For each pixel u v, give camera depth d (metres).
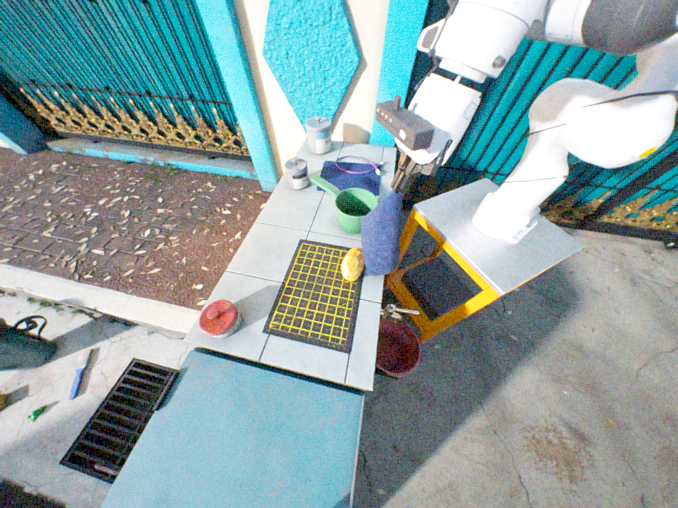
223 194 1.422
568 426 1.018
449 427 1.014
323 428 0.416
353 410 0.433
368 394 1.090
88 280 1.042
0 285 1.034
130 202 1.374
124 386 0.947
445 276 1.134
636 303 1.380
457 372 1.149
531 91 1.089
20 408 0.899
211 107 1.289
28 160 1.651
